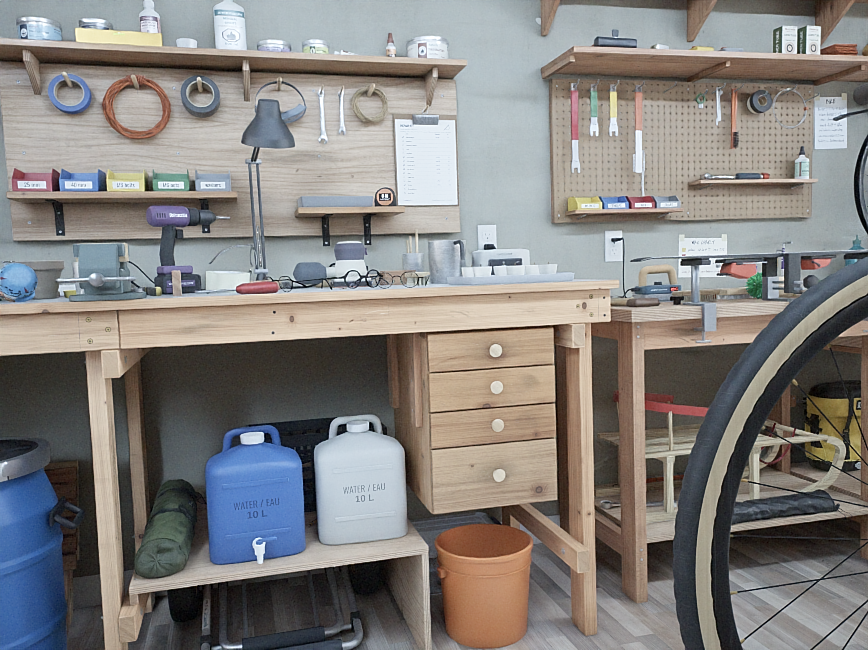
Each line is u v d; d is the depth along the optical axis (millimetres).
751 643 2043
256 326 1773
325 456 1988
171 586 1809
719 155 2872
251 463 1904
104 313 1686
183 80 2352
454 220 2609
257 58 2292
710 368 2961
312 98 2456
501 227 2696
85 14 2305
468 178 2652
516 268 1985
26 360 2330
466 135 2639
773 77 2897
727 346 2974
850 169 3060
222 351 2477
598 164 2747
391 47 2444
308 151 2465
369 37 2528
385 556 1942
